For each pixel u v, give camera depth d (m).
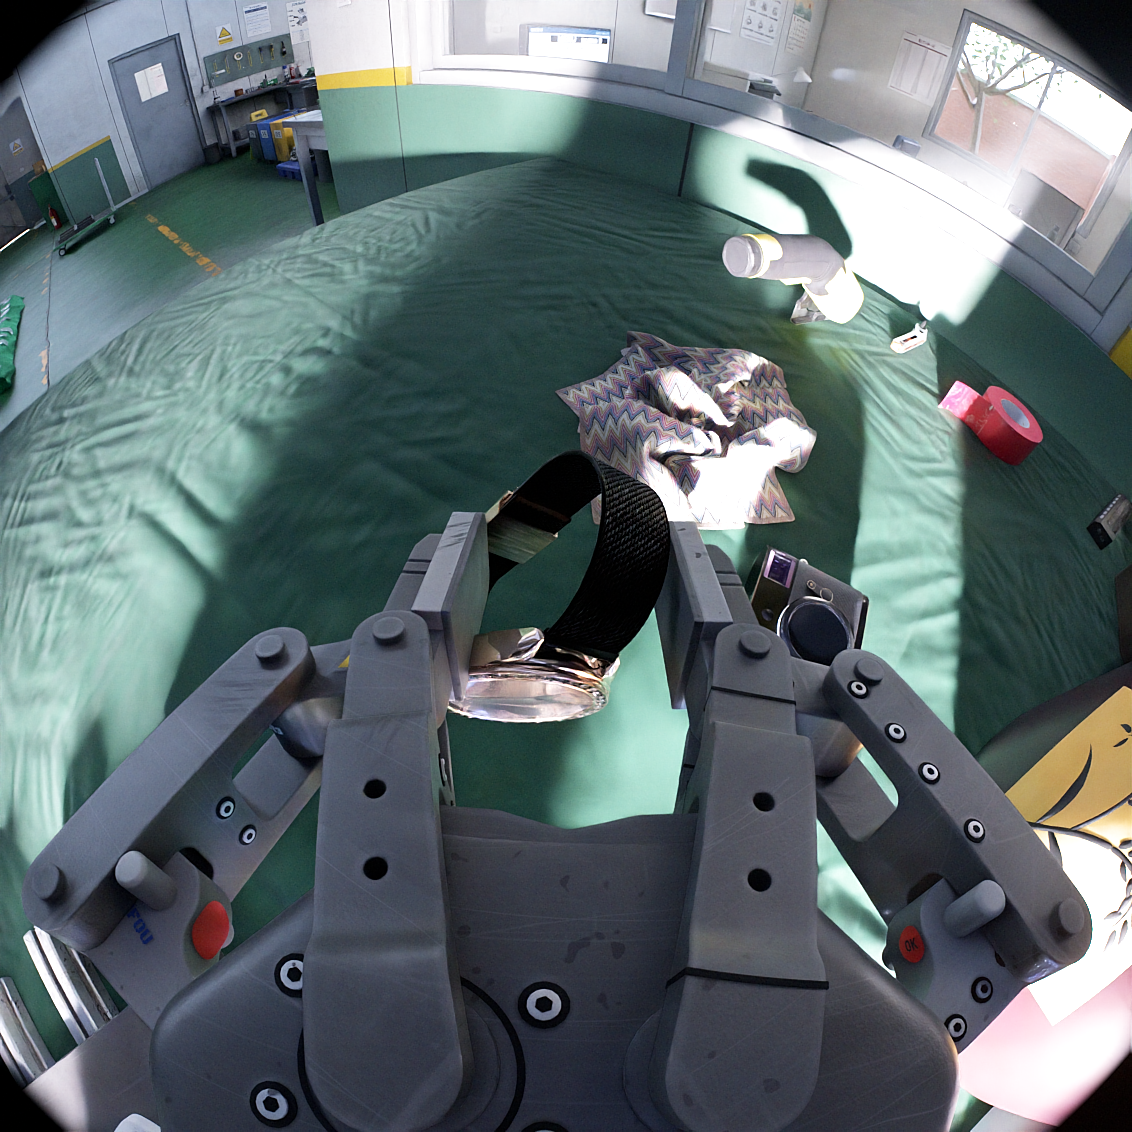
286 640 0.071
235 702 0.060
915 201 0.498
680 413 0.384
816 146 0.544
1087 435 0.479
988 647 0.314
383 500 0.354
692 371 0.391
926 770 0.052
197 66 3.147
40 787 0.220
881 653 0.310
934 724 0.058
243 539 0.333
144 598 0.303
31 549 0.318
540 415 0.404
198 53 3.002
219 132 4.098
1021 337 0.492
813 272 0.397
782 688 0.066
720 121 0.614
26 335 2.183
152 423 0.398
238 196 3.133
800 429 0.375
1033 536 0.379
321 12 0.817
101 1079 0.107
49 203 3.722
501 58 0.780
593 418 0.388
